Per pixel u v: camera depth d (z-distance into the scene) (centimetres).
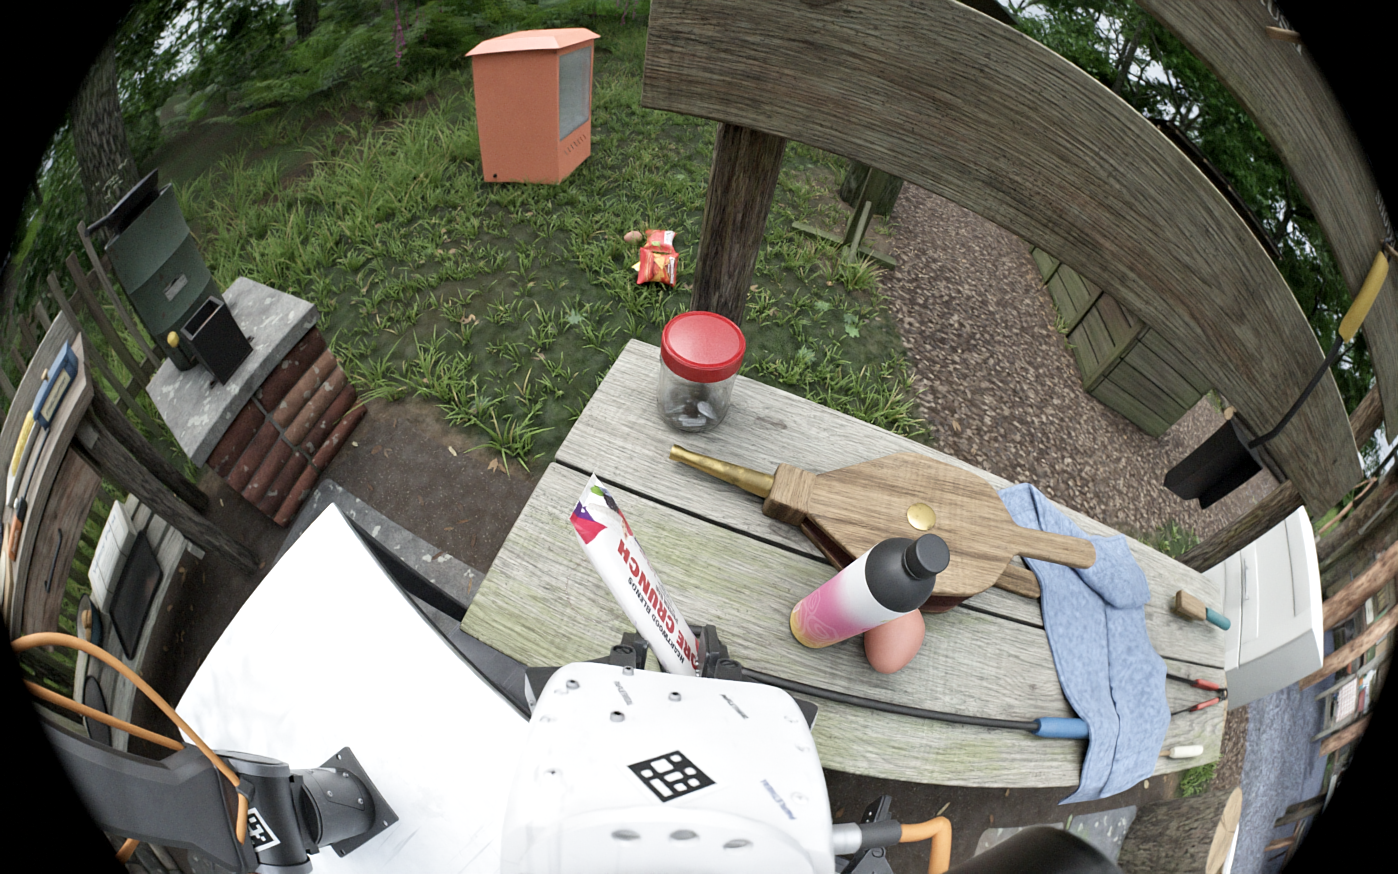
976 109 23.7
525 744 10.6
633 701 13.8
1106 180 22.2
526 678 16.6
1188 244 20.9
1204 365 27.3
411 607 32.3
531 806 8.0
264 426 77.5
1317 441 18.2
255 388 70.4
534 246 171.5
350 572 32.4
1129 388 161.9
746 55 26.8
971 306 195.4
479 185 199.8
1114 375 162.0
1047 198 26.4
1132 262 25.8
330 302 141.5
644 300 155.9
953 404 153.1
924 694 38.0
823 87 27.2
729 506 47.4
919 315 180.8
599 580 41.1
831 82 26.7
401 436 114.6
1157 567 49.8
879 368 155.9
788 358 151.2
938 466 45.6
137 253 33.5
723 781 9.9
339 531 34.2
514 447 114.8
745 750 11.7
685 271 162.6
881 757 34.1
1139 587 44.7
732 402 55.2
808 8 22.0
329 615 29.7
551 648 36.8
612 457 48.8
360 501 101.4
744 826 7.2
